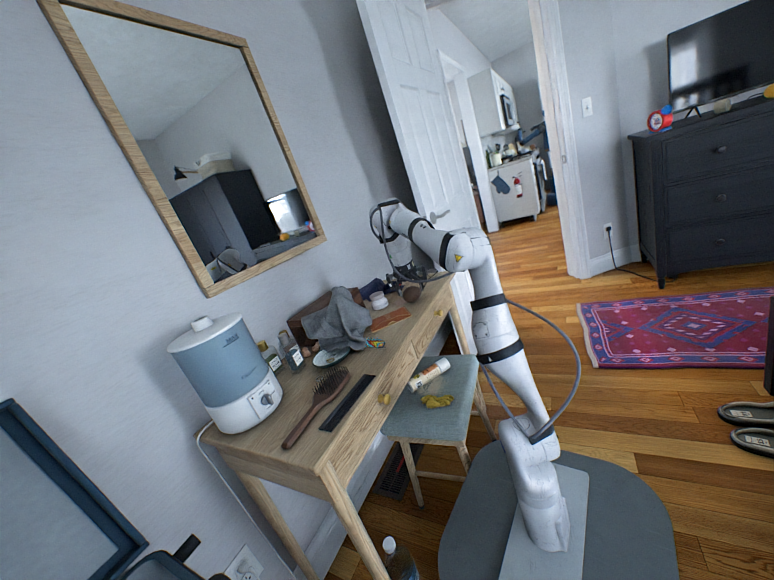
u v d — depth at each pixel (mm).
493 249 3813
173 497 711
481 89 4003
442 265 645
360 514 1197
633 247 2344
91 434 608
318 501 1065
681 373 1327
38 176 589
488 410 1474
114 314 660
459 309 1672
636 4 1822
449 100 3232
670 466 1013
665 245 1834
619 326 1728
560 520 633
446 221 1647
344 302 898
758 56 1563
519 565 661
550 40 1878
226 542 796
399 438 1004
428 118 1587
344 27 1572
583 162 2124
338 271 1302
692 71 1680
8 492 475
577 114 2027
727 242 1703
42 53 614
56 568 483
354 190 1473
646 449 1086
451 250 611
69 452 580
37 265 574
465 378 1066
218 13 963
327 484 583
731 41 1579
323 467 542
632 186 2196
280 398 742
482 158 4283
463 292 1757
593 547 657
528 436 574
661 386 1299
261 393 690
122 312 672
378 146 1722
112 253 670
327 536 1061
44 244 585
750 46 1560
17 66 583
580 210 2200
